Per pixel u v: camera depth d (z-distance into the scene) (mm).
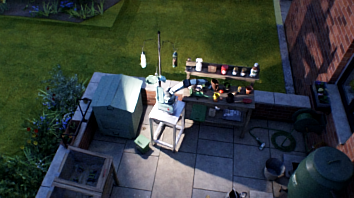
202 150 4801
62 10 7435
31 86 5799
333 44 4278
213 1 7987
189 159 4689
